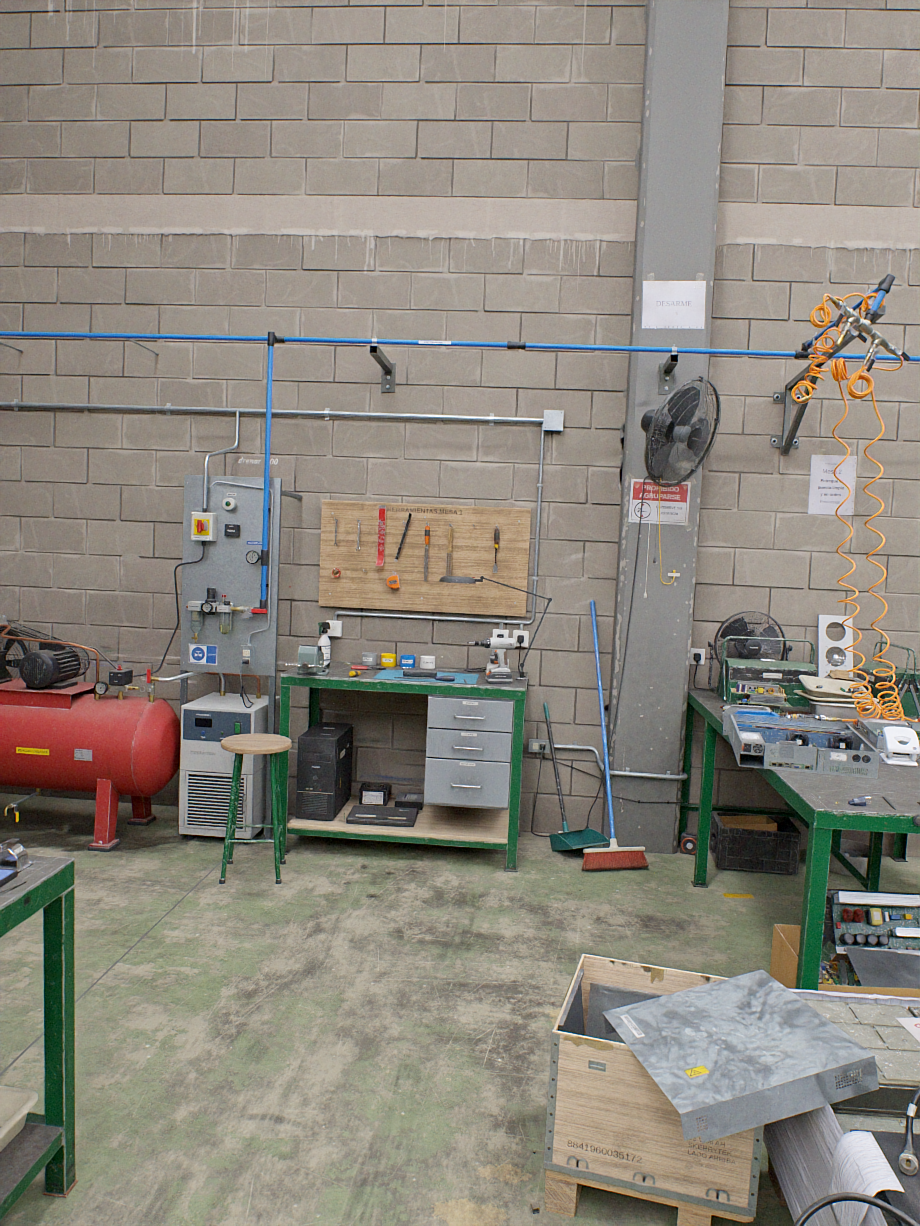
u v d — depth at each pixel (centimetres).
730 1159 191.8
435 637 485.6
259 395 483.9
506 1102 246.2
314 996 299.8
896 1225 150.3
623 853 436.4
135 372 488.4
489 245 468.1
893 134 447.5
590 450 471.8
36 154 484.0
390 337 476.0
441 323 473.2
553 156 462.0
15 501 499.6
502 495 477.0
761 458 464.9
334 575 480.4
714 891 412.7
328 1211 201.8
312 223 474.2
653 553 452.2
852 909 297.8
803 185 453.1
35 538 500.2
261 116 472.6
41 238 487.2
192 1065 256.3
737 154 454.4
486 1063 264.9
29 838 439.8
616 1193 211.9
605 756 450.1
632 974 238.0
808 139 451.3
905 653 466.0
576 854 456.1
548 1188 204.8
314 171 472.6
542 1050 273.3
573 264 465.4
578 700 482.0
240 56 471.1
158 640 498.7
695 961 339.2
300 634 491.6
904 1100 181.5
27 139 483.7
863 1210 149.3
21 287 490.2
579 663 480.4
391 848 452.4
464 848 457.6
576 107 459.2
